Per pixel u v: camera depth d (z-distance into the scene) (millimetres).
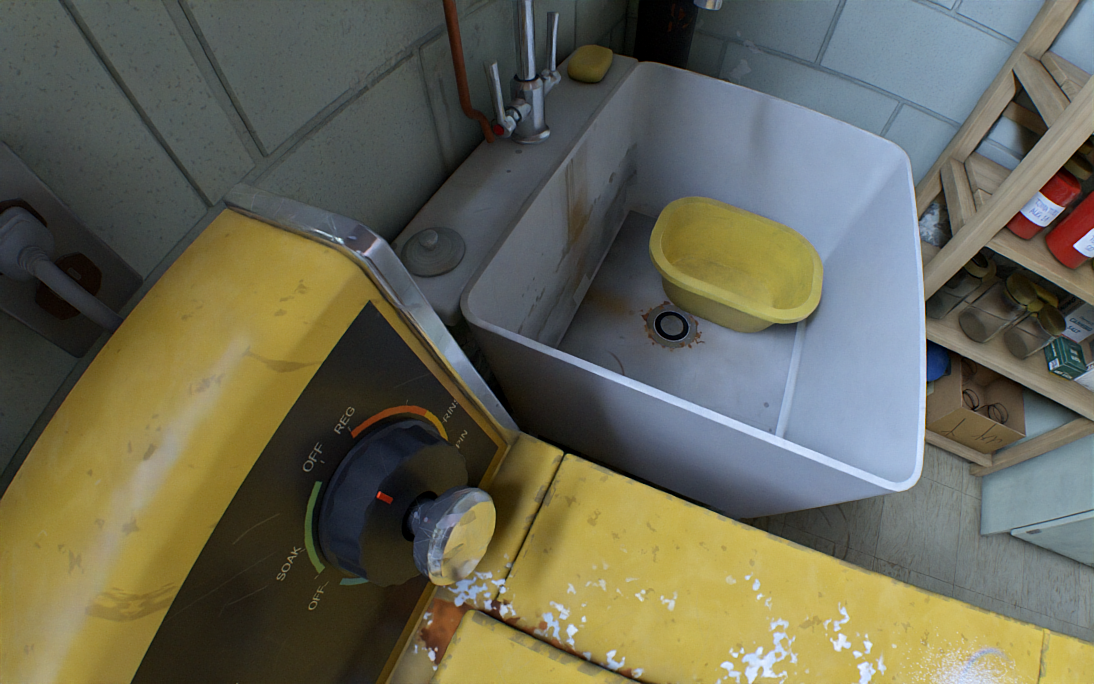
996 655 216
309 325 142
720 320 757
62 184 162
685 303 758
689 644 236
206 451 118
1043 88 465
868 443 434
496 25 476
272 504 140
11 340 158
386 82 365
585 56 606
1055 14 444
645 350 749
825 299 723
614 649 236
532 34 424
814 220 757
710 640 237
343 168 366
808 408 627
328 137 334
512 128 472
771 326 777
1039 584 981
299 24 256
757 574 255
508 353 434
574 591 252
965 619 231
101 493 105
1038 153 469
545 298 644
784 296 768
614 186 781
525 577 256
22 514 98
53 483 104
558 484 284
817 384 629
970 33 577
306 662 164
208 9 193
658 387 717
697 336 764
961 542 1069
